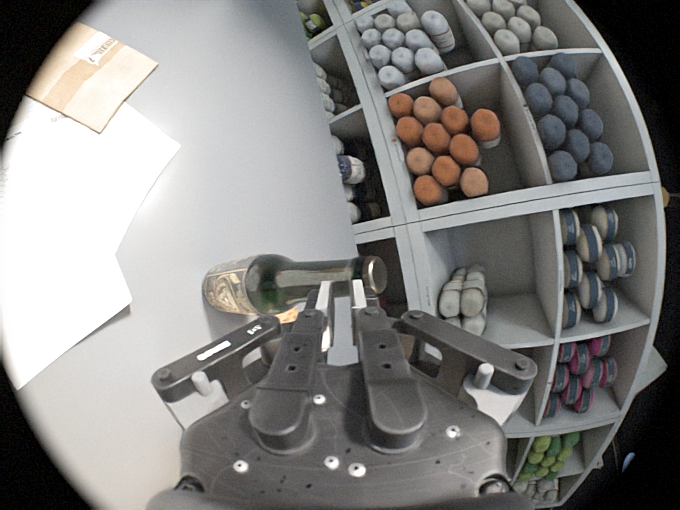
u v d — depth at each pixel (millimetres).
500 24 296
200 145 280
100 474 77
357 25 497
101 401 128
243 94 343
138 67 173
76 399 101
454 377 72
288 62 447
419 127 516
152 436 163
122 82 159
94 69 114
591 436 351
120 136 179
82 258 145
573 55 224
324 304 111
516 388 51
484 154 750
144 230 214
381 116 575
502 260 791
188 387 59
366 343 71
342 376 65
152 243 222
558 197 370
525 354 766
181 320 240
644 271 255
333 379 64
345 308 506
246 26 339
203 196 284
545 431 414
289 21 463
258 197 361
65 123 106
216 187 301
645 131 148
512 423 507
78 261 141
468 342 72
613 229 293
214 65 289
